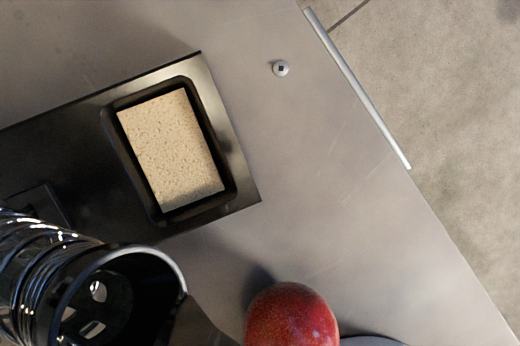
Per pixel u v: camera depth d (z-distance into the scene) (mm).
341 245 270
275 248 264
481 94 1214
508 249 1371
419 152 1235
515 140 1268
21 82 219
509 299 1426
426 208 271
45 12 212
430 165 1251
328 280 276
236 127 240
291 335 215
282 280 271
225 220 254
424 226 275
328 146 251
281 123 243
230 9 223
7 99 220
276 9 226
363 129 251
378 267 278
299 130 246
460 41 1163
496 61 1193
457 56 1174
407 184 265
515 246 1372
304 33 232
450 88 1196
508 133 1259
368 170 259
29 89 220
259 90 237
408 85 1176
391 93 1176
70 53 218
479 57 1183
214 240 257
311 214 261
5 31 211
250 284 268
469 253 1354
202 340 79
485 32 1166
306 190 257
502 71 1204
